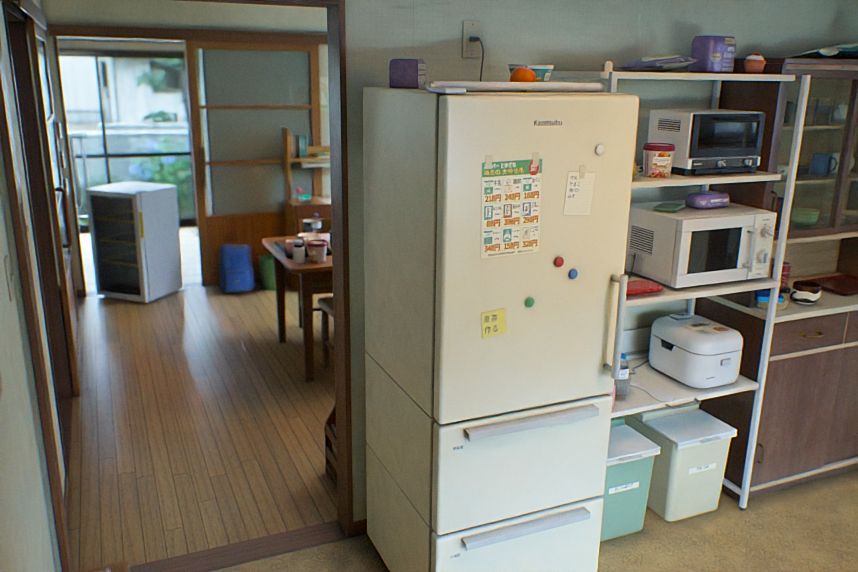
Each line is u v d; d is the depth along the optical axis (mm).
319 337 5125
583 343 2246
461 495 2210
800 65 2843
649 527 3031
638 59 2706
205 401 4113
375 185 2408
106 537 2911
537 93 2039
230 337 5098
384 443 2583
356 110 2507
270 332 5207
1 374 1800
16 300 2231
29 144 3742
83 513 3065
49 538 2418
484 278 2047
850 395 3332
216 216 6152
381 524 2707
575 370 2261
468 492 2218
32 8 3360
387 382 2491
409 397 2318
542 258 2107
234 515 3068
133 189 5721
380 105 2295
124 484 3283
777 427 3158
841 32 3286
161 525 2993
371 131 2392
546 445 2292
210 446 3624
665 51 2942
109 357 4714
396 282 2319
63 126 5576
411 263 2188
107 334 5118
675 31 2936
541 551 2399
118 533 2937
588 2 2750
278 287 4895
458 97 1881
